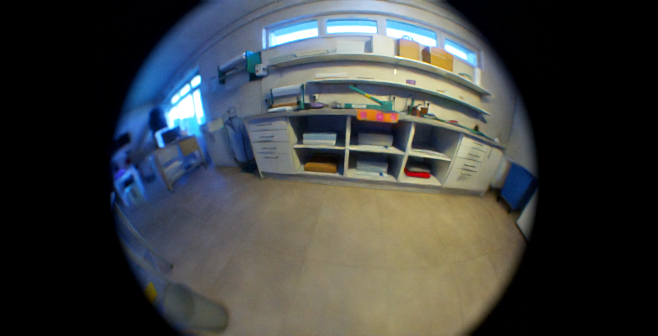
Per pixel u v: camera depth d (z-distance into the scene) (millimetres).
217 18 638
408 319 395
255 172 1984
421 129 1507
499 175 972
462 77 778
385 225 1054
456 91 1057
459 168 1060
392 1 578
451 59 718
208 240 870
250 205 1314
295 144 1470
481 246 600
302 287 654
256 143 1461
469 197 1205
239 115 1981
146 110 1709
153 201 1185
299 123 1540
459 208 1081
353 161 1839
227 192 1517
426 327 304
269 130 1336
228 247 852
